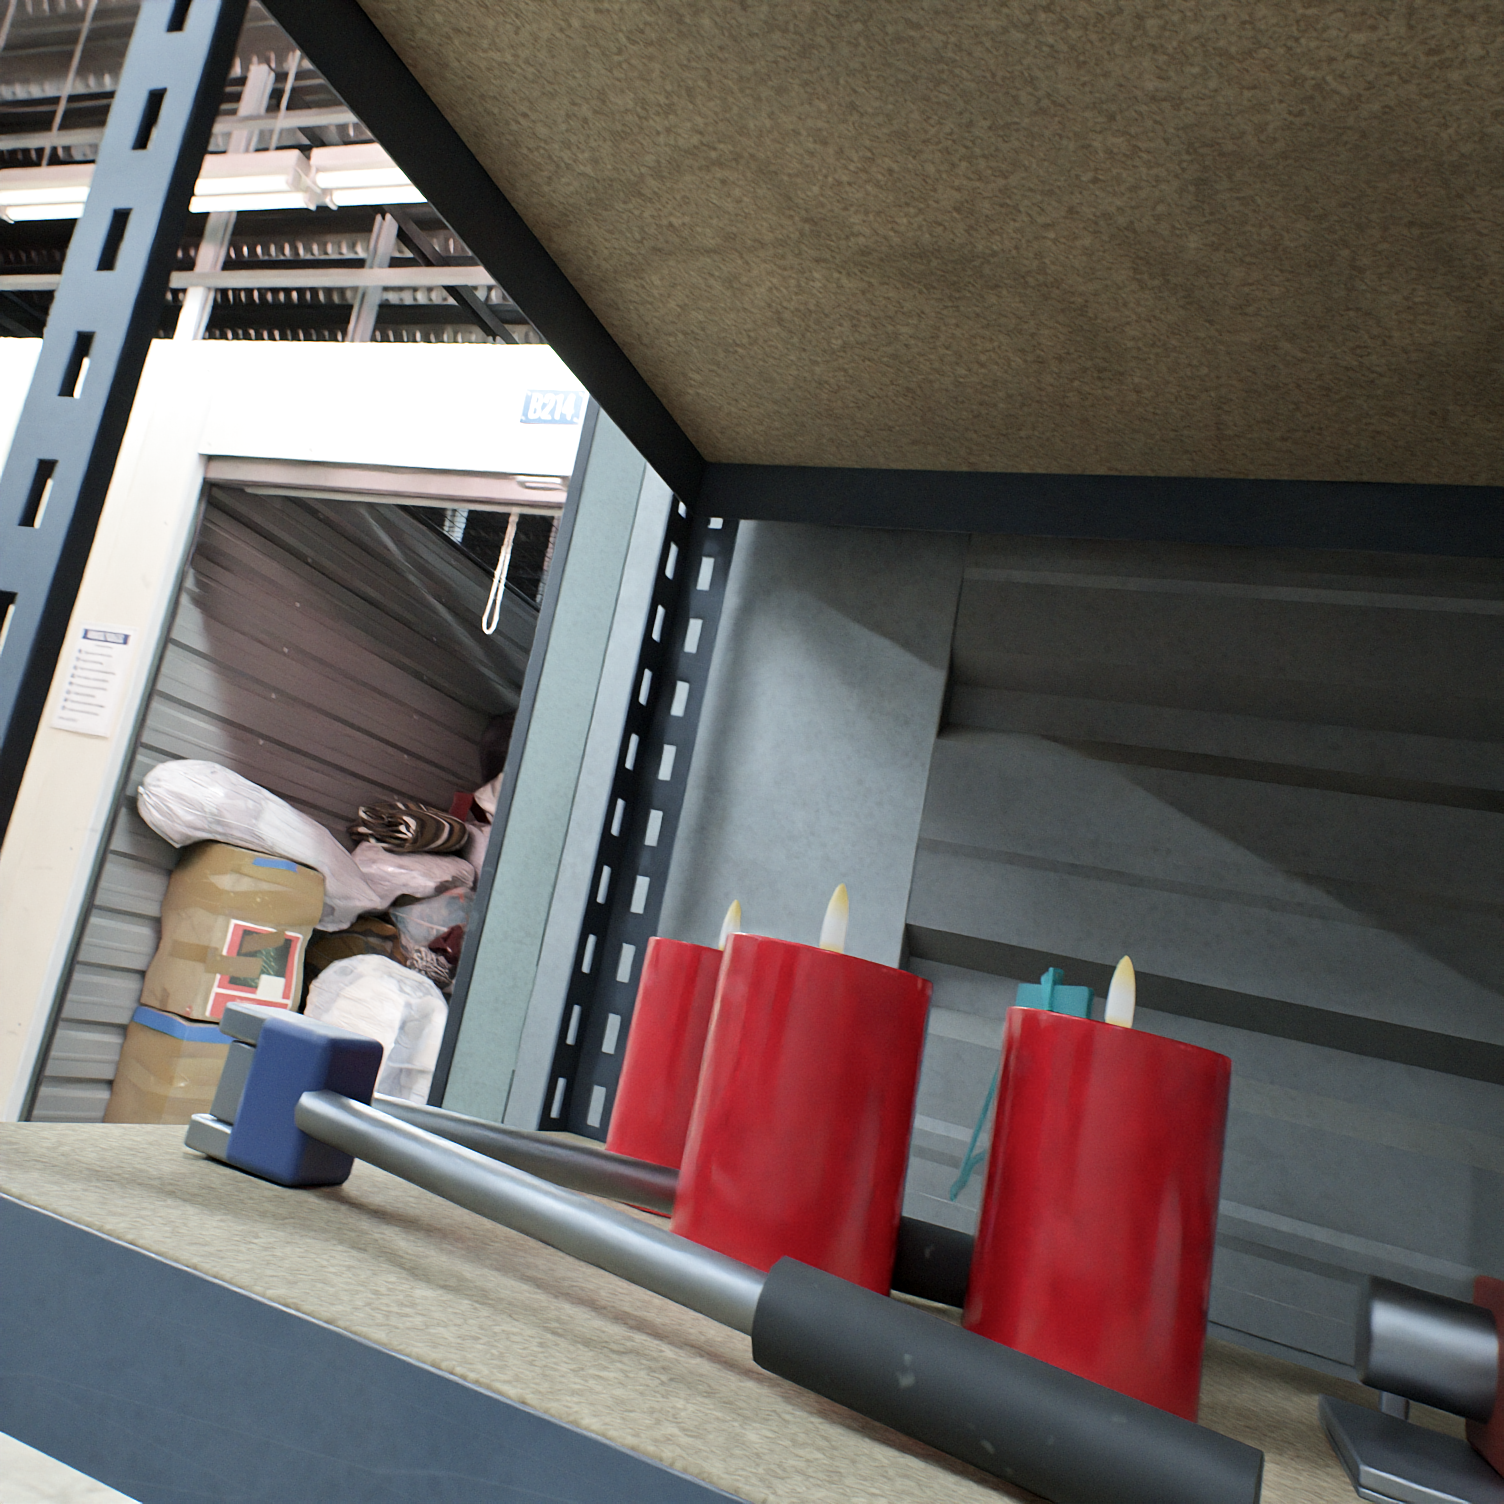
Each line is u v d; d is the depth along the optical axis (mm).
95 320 390
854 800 754
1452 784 655
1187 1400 386
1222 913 663
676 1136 528
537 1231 346
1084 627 726
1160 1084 393
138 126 405
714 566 799
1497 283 498
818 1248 380
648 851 769
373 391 3607
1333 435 624
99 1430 296
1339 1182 616
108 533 3881
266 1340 285
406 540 4906
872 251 566
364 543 4722
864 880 740
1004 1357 284
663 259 610
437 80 528
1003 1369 281
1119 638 717
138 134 405
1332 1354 600
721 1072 403
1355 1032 636
